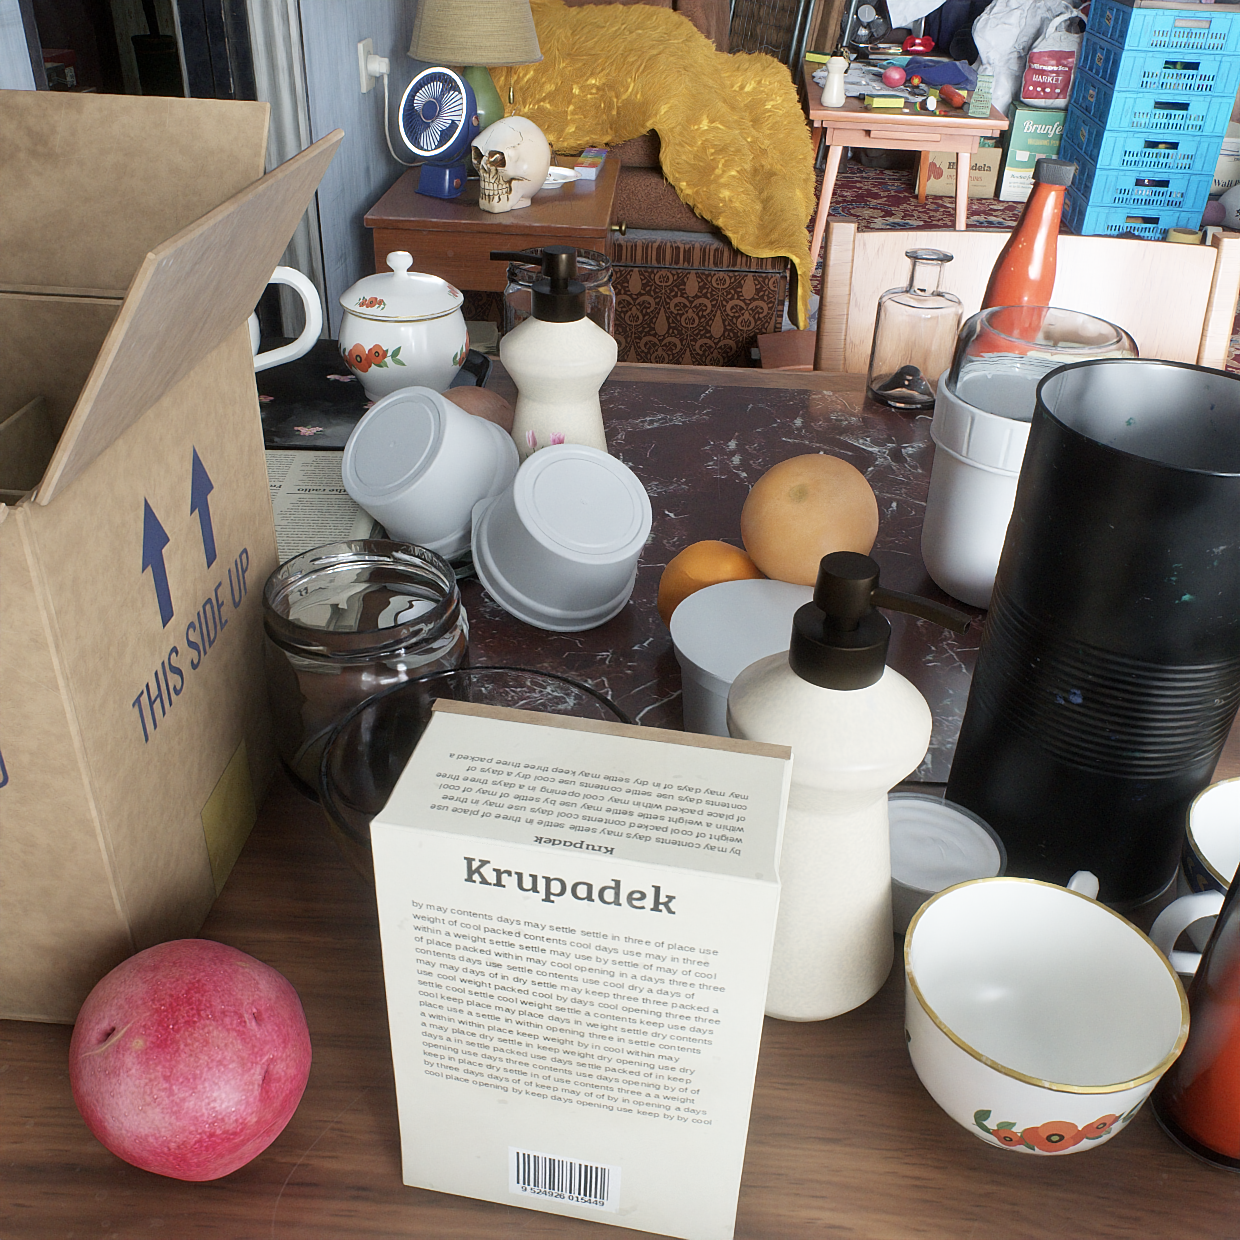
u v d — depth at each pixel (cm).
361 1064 41.9
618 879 29.9
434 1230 36.9
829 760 37.5
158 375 36.7
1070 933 42.2
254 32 183.8
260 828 51.9
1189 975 44.2
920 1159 39.6
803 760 37.6
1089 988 42.2
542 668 62.8
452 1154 37.0
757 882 29.3
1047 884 42.1
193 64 187.1
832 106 370.2
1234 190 469.3
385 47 241.1
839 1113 40.9
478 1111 35.6
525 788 31.8
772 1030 43.8
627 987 31.7
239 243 36.7
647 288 277.1
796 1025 44.0
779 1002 42.6
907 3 544.2
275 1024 36.8
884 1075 42.3
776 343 268.6
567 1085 34.1
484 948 31.9
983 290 111.8
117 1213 37.1
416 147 218.0
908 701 39.3
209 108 48.8
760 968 30.6
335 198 209.8
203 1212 37.2
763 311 278.9
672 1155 35.0
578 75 257.7
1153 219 458.1
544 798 31.5
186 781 44.5
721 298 277.7
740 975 30.9
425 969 32.9
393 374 88.6
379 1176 38.4
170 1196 37.6
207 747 46.3
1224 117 412.3
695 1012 31.8
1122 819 46.6
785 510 58.2
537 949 31.6
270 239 41.2
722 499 80.5
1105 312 111.9
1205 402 46.8
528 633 65.6
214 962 37.6
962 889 41.9
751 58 346.8
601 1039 32.9
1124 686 43.4
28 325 47.9
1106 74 425.2
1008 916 42.7
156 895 42.5
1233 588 41.0
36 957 41.1
